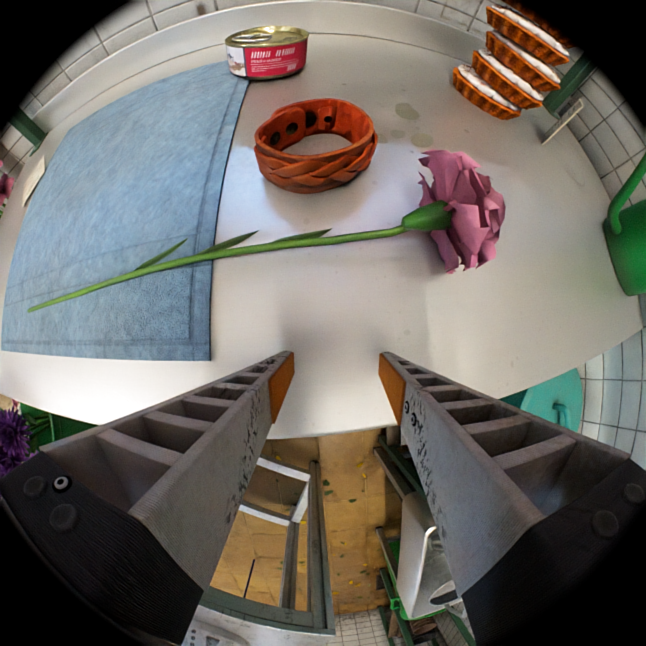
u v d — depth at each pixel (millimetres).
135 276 108
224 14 110
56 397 98
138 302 110
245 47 99
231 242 116
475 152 143
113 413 103
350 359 116
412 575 379
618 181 146
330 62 153
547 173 153
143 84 145
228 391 57
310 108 110
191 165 124
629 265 120
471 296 124
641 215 83
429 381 65
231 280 118
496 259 129
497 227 79
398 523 874
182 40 130
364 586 794
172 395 108
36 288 104
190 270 114
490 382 118
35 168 120
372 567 823
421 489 490
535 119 175
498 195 72
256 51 105
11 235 109
